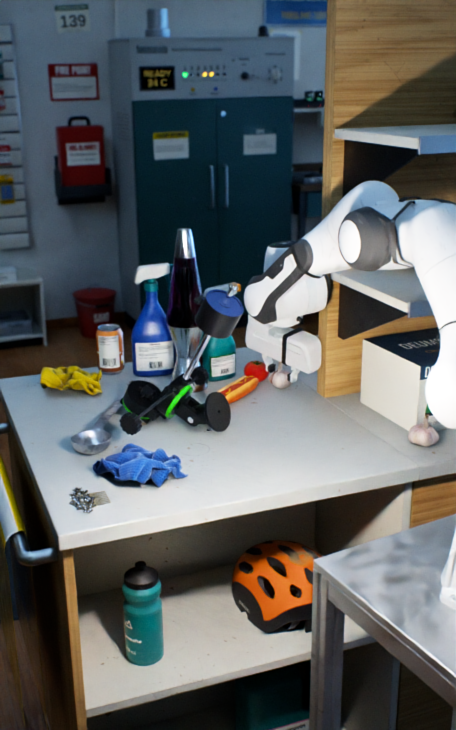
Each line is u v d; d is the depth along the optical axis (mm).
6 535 1530
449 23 1734
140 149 4896
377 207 1369
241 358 2182
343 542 1893
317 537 2020
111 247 5541
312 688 1483
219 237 5226
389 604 1285
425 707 1824
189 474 1560
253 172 5173
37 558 1458
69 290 5533
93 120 5257
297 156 5791
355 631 1727
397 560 1399
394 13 1687
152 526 1417
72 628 1462
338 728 1497
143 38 4710
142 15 5167
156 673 1617
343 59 1680
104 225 5481
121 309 5694
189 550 1922
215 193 5131
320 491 1514
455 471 1608
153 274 1997
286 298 1711
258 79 5008
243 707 1866
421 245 1279
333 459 1609
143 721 2026
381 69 1714
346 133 1676
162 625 1641
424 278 1279
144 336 2026
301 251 1572
